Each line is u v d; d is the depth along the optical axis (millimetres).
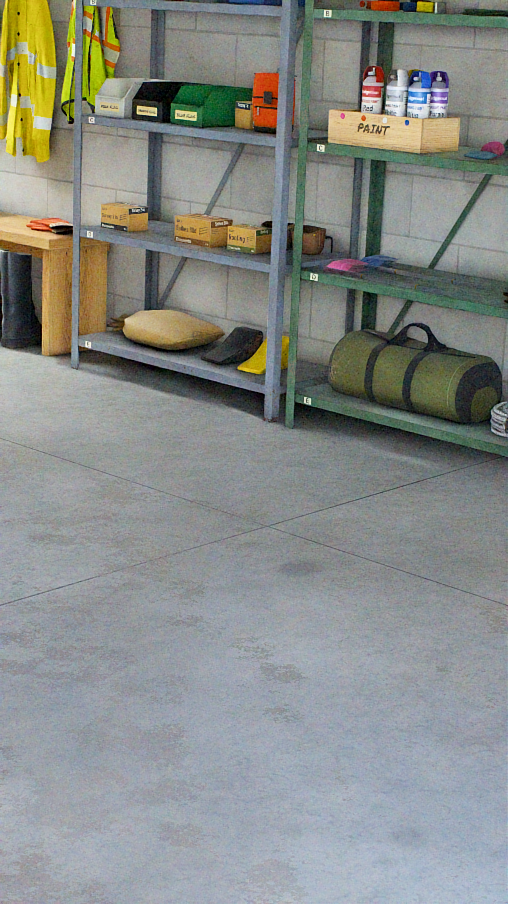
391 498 4612
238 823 2765
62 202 6509
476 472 4906
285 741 3077
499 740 3121
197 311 6092
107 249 6353
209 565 4007
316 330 5705
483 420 5034
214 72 5830
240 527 4303
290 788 2895
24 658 3404
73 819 2754
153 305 6239
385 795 2885
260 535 4246
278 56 5614
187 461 4888
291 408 5301
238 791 2876
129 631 3572
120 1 5528
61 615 3646
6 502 4425
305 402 5258
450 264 5266
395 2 4879
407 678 3389
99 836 2702
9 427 5177
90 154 6349
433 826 2784
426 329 5118
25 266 6245
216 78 5828
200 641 3534
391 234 5409
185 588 3845
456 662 3482
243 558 4067
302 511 4460
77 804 2805
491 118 5066
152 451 4978
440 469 4921
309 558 4088
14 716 3132
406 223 5359
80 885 2552
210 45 5822
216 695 3266
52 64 6318
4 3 6547
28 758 2964
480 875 2633
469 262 5214
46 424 5231
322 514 4442
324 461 4952
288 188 5192
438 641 3593
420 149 4835
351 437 5237
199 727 3120
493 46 5018
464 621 3716
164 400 5606
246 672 3383
